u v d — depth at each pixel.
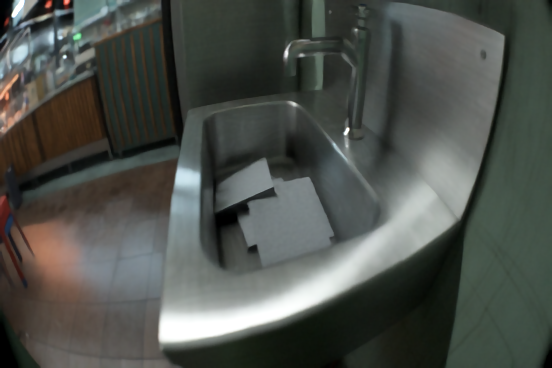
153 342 0.872
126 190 1.749
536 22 0.069
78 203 1.581
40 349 0.521
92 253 1.202
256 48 0.686
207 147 0.458
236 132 0.523
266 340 0.174
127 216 1.510
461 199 0.225
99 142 1.948
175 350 0.147
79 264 1.107
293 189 0.462
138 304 1.008
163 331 0.149
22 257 0.925
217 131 0.502
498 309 0.160
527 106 0.116
